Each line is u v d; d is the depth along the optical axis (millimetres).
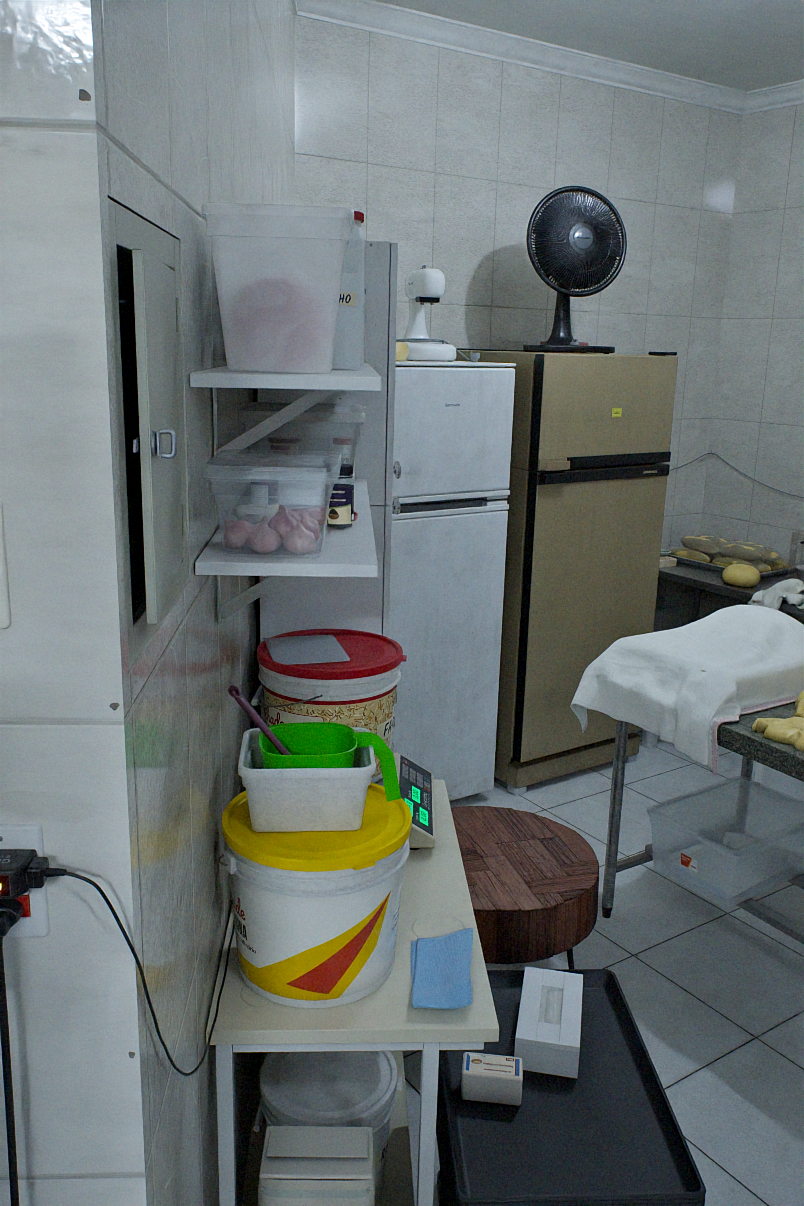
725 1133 2417
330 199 3898
